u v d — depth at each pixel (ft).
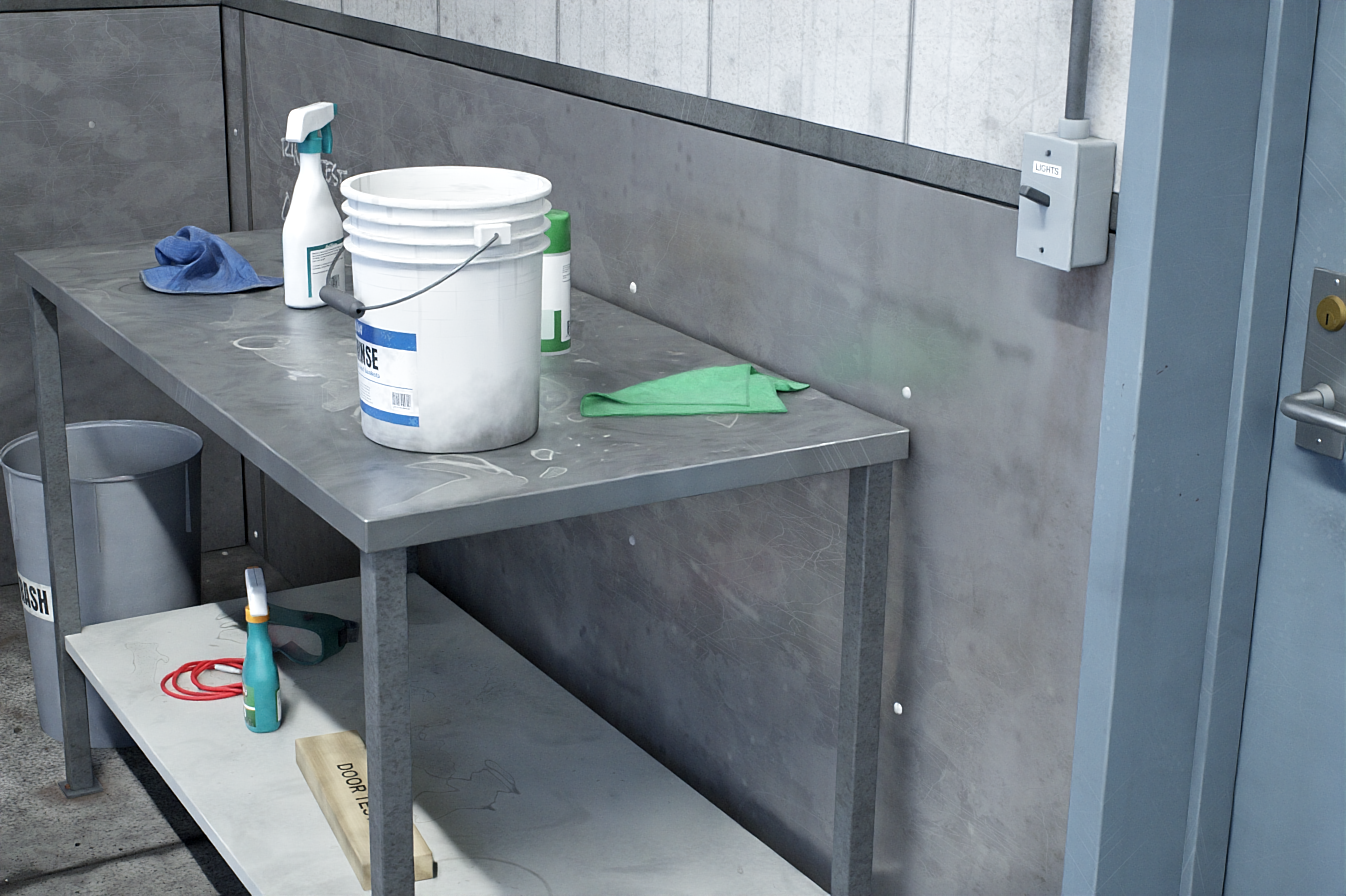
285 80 12.574
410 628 10.762
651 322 8.860
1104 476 6.480
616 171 9.071
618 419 7.420
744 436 7.240
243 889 9.918
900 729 7.747
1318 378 6.383
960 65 6.883
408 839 6.759
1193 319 6.328
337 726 9.589
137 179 13.451
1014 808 7.198
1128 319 6.283
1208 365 6.418
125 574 11.056
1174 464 6.458
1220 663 6.752
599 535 9.716
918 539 7.475
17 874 10.016
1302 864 6.755
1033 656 6.987
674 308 8.793
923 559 7.465
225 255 9.378
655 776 9.143
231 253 9.389
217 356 8.189
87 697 11.269
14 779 11.000
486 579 10.955
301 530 13.497
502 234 6.740
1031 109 6.601
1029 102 6.605
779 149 7.913
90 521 10.899
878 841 7.987
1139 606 6.550
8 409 13.415
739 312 8.336
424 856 8.177
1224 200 6.260
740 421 7.421
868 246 7.490
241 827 8.616
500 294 6.866
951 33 6.901
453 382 6.897
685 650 9.135
